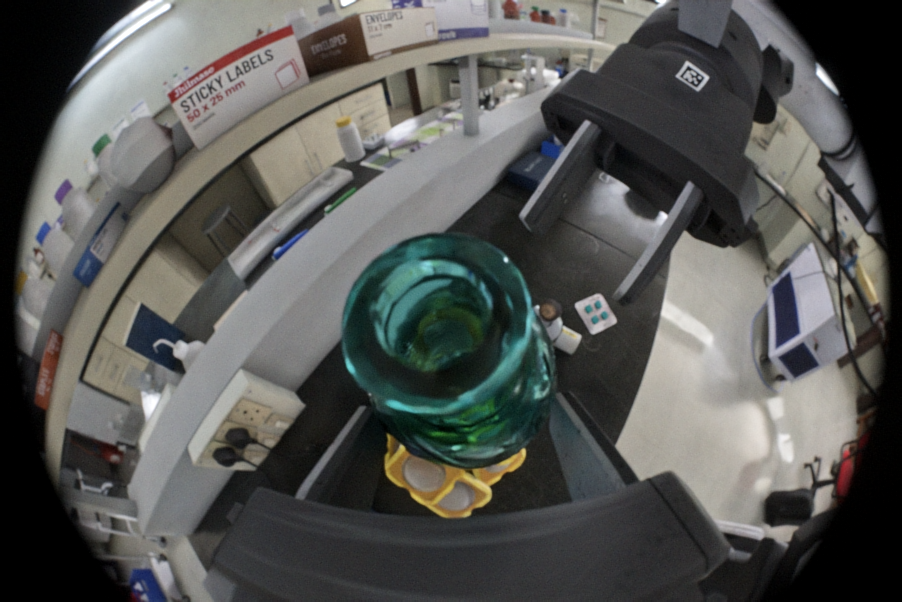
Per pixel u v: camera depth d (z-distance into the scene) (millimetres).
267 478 336
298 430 401
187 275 1270
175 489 208
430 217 538
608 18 1250
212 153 107
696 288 1401
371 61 157
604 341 444
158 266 992
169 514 185
